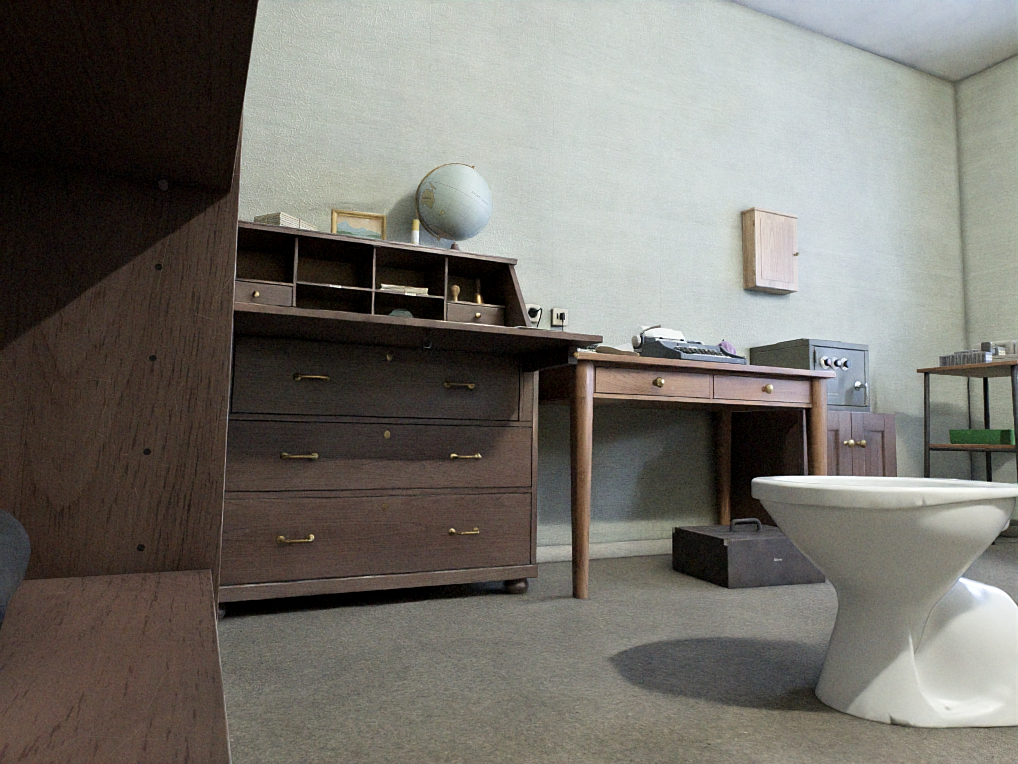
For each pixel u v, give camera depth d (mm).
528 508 2035
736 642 1574
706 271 2996
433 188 2233
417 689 1248
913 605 1160
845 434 2697
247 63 318
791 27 3338
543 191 2676
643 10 2955
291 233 1979
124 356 454
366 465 1841
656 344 2338
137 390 456
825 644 1570
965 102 3808
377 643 1521
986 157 3689
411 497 1887
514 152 2634
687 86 3028
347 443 1824
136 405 455
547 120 2708
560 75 2750
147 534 452
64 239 445
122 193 461
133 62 319
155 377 461
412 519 1883
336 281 2282
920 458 3506
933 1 3153
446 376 1956
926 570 1116
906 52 3567
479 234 2546
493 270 2373
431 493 1912
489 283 2429
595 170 2787
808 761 991
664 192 2930
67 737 206
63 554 432
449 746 1020
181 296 472
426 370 1932
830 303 3310
